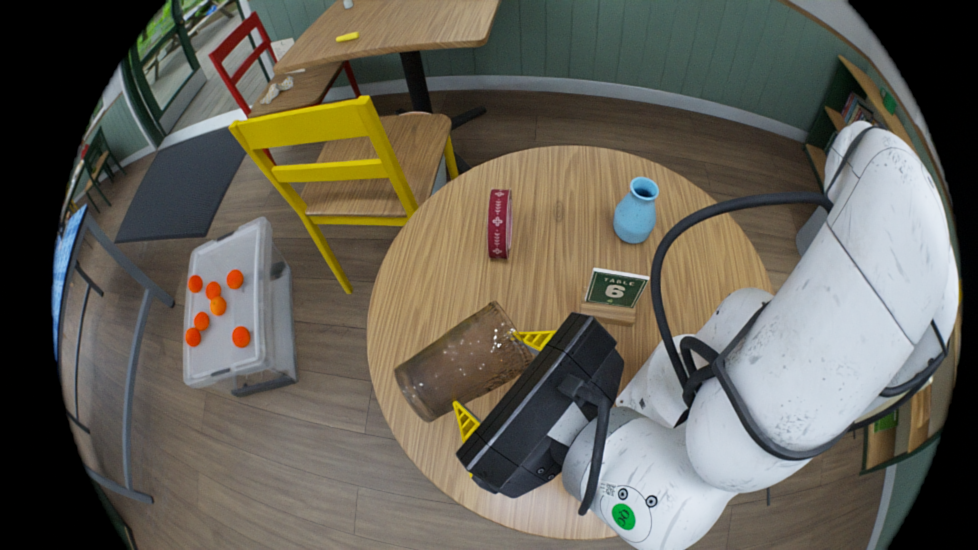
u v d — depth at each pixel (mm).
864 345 104
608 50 1618
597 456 224
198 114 2230
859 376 108
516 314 614
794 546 980
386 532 1134
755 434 140
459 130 1806
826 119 1476
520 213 687
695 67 1589
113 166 2157
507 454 253
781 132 1788
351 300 1474
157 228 1739
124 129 1763
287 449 1247
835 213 122
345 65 1541
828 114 1389
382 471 1221
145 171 2052
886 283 91
